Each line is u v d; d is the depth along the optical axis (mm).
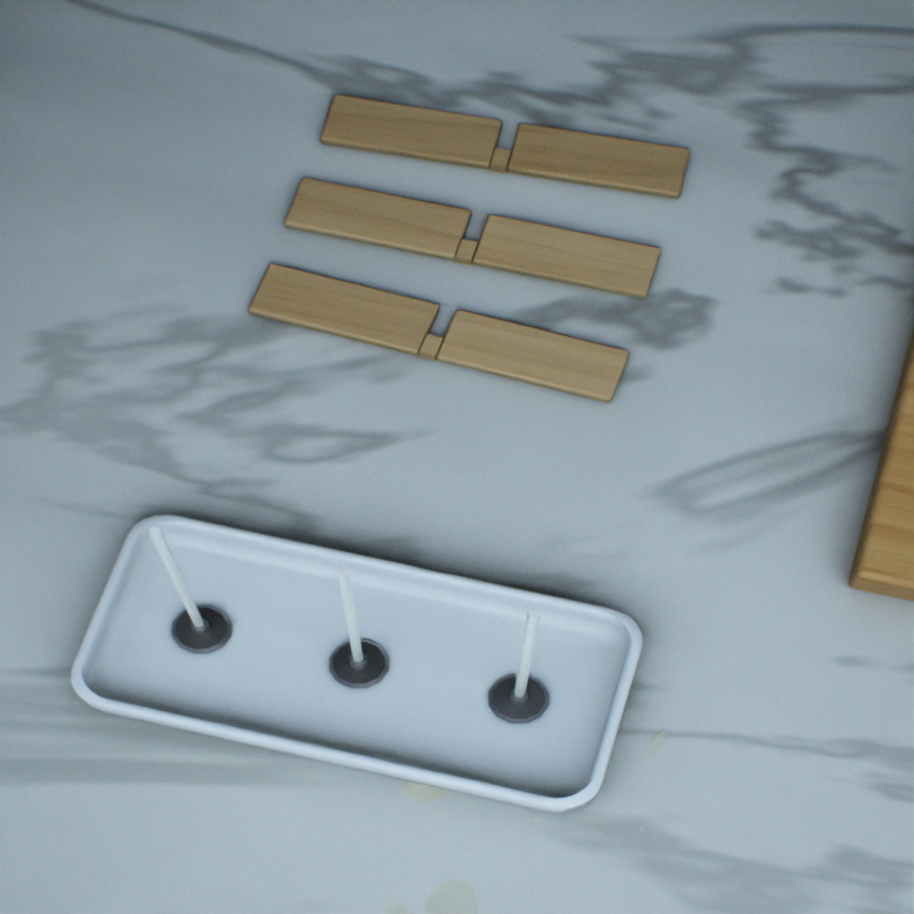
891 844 420
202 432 459
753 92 496
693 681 435
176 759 428
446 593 438
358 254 478
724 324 470
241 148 489
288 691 431
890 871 418
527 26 504
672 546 447
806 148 489
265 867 418
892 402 462
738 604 442
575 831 421
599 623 434
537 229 477
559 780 423
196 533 440
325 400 462
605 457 456
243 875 418
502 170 485
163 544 370
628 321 470
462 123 489
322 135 487
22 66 499
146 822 422
